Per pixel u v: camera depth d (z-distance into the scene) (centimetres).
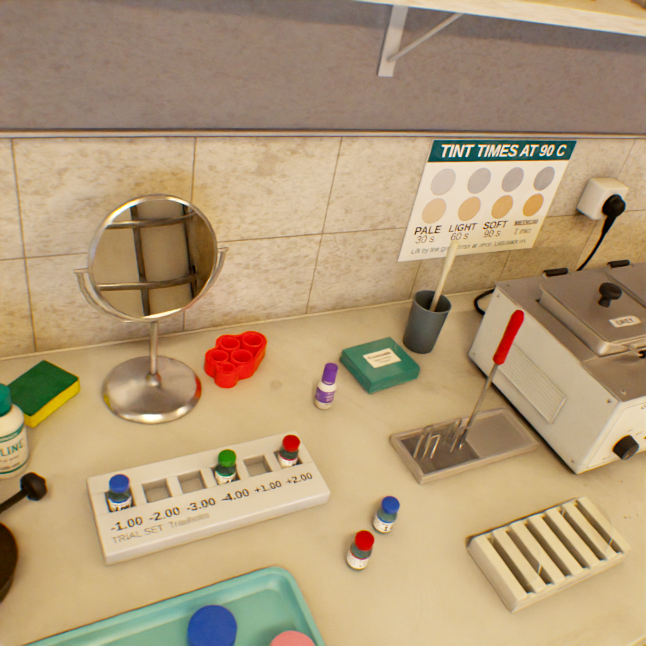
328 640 60.4
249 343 92.3
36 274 76.6
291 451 73.0
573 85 98.3
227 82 73.8
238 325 96.2
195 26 68.4
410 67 83.5
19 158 67.5
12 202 70.0
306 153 83.2
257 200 84.3
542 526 73.0
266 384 87.3
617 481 84.9
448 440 84.2
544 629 65.4
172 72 70.3
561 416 83.4
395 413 87.5
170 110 72.9
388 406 88.4
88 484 67.0
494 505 77.6
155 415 77.8
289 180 84.6
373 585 66.0
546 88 96.3
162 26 66.9
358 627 62.0
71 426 75.1
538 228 114.1
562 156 105.2
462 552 71.3
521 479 81.9
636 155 114.2
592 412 78.7
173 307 74.1
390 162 90.3
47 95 66.0
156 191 77.1
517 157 100.6
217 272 76.3
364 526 71.7
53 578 60.1
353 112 83.9
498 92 92.6
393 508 68.7
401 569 68.1
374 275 103.0
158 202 67.8
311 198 88.0
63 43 63.7
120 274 68.8
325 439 81.2
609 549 72.1
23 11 60.4
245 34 71.3
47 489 67.7
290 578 63.1
